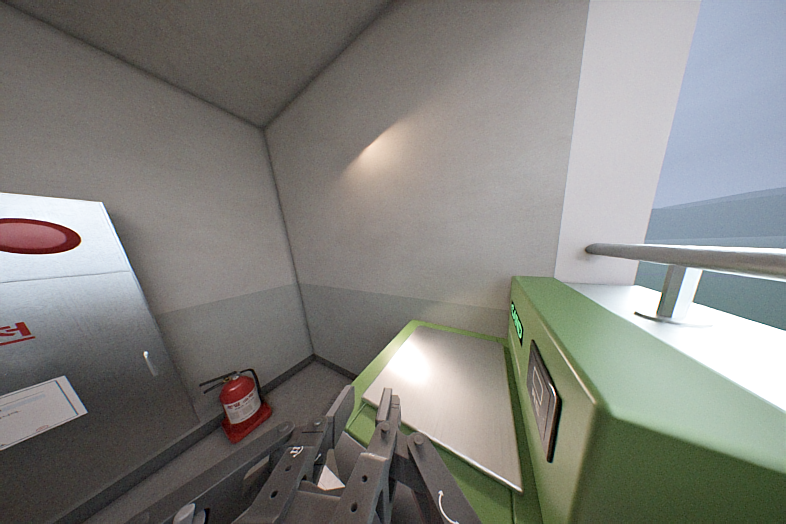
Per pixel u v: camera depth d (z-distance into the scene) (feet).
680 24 1.062
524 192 1.639
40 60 1.832
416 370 1.440
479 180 1.808
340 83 2.406
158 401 2.195
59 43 1.909
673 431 0.319
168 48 2.132
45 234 1.577
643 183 1.271
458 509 0.190
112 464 1.934
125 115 2.266
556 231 1.585
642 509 0.366
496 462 0.817
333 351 4.268
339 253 3.273
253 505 0.190
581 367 0.477
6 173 1.719
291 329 4.301
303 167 3.238
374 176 2.469
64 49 1.932
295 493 0.212
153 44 2.084
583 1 1.224
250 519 0.175
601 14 1.199
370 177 2.509
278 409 3.457
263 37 2.078
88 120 2.059
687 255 0.739
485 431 0.952
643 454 0.345
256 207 3.573
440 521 0.185
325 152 2.857
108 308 1.885
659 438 0.327
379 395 1.220
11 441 1.514
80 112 2.018
